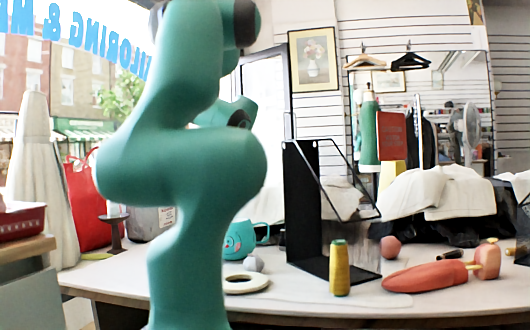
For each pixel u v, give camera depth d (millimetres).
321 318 705
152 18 678
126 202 534
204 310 518
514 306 588
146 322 1199
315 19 3928
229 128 524
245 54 4277
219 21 609
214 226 512
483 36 3502
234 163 490
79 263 1153
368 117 3414
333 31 3863
